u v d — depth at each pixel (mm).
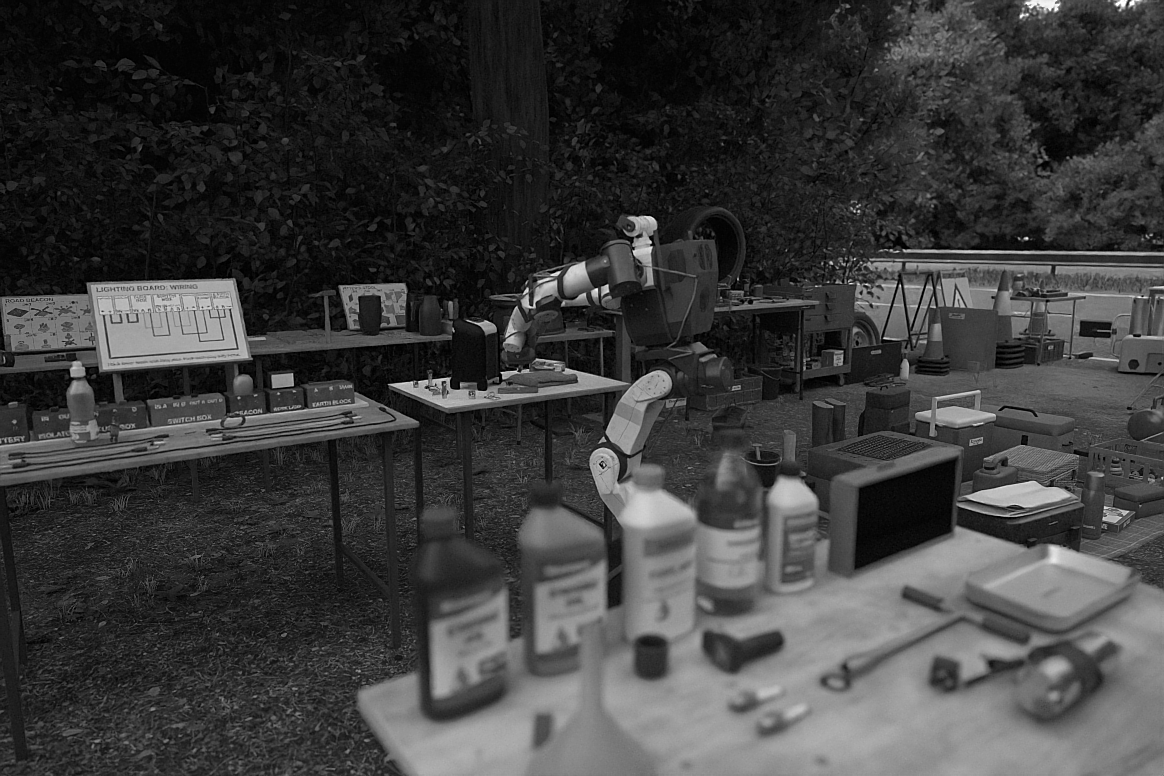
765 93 8737
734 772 769
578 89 8983
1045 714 813
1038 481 4118
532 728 839
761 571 1232
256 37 6677
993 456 4132
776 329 6909
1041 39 40290
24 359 3829
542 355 6575
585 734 724
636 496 984
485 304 6336
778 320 6880
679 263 2432
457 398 2868
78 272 5016
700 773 768
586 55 9180
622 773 717
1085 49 40320
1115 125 39867
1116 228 28408
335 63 5217
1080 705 878
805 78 10066
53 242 4985
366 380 5566
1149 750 793
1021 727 839
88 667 2511
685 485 4342
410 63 9257
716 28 9071
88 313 4181
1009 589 1142
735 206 8018
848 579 1203
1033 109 41616
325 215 5881
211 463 4742
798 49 9411
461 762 785
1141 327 8063
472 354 2974
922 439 4161
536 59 6094
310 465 4737
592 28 8470
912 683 922
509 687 916
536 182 6277
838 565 1215
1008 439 4776
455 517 829
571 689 911
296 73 5207
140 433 2356
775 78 9347
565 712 867
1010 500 3316
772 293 6905
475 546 854
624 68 9550
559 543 905
